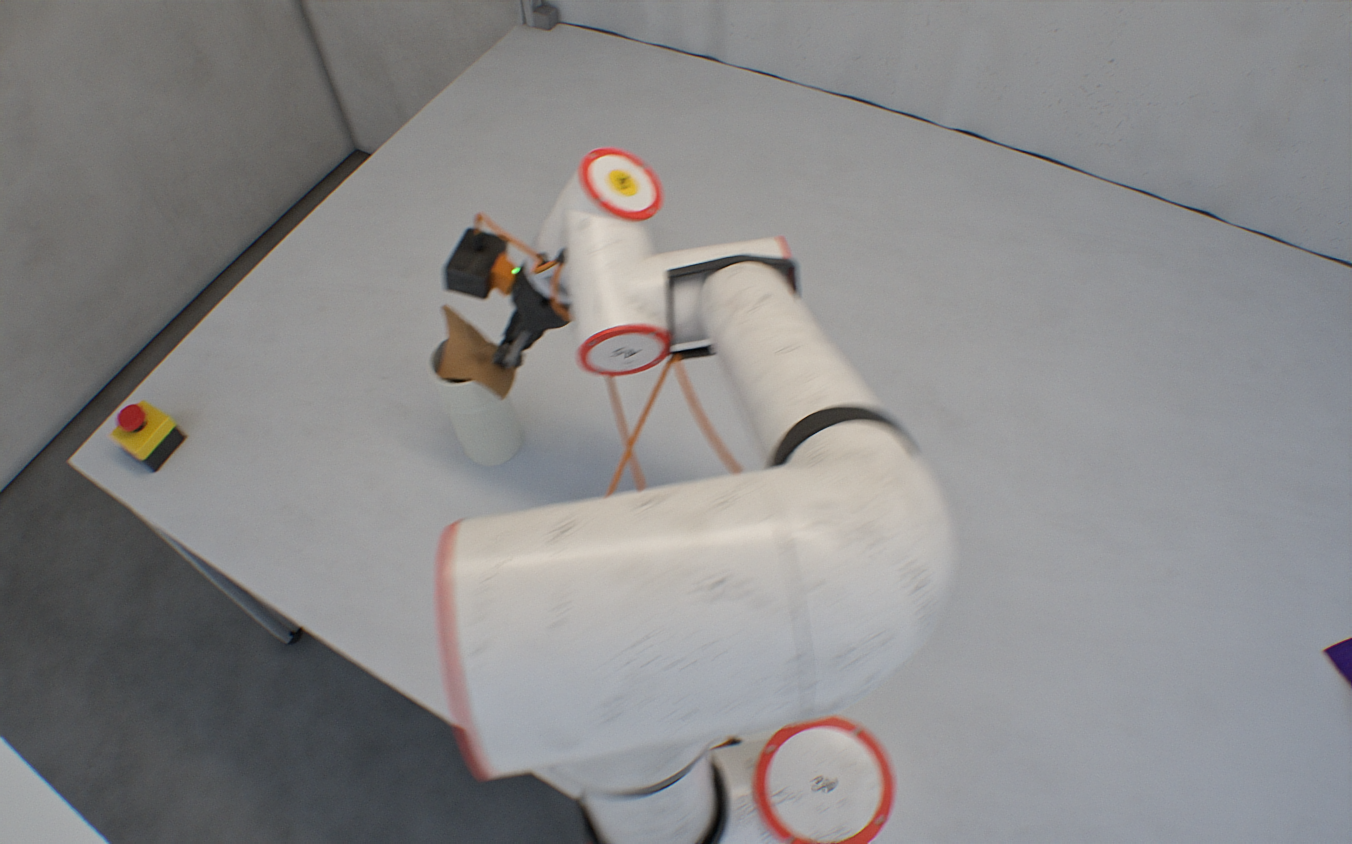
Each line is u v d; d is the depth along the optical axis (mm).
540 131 1515
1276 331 1186
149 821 1551
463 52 2084
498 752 341
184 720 1667
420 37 2120
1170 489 1049
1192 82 1189
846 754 694
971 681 930
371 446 1149
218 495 1116
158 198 2113
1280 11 1052
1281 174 1214
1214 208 1322
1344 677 893
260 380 1225
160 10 1898
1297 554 986
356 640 993
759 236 1335
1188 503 1036
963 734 897
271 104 2316
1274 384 1132
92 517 1957
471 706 331
